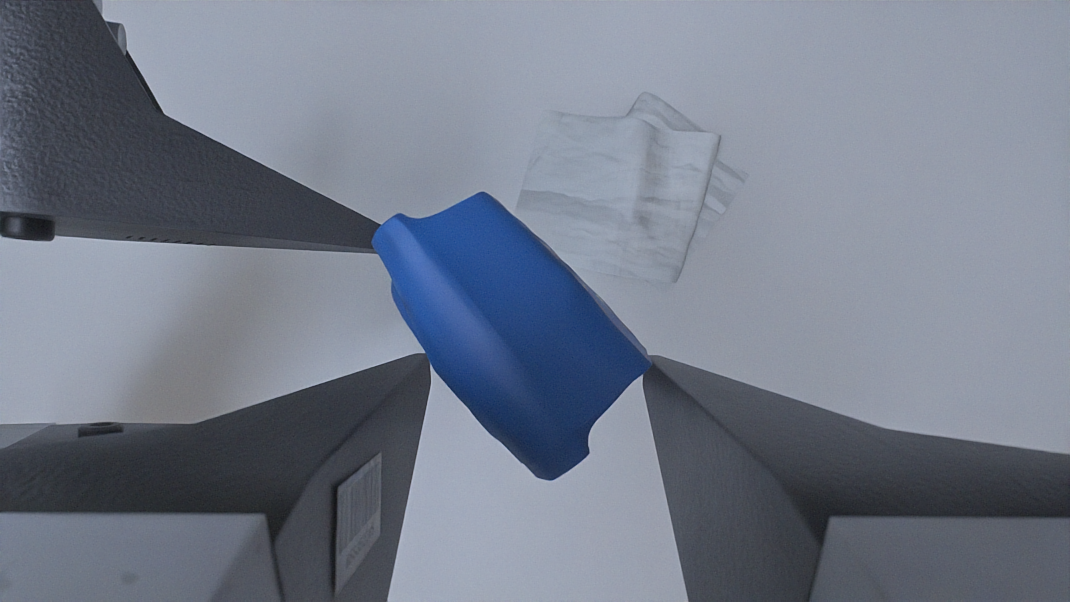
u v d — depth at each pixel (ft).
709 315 1.229
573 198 1.184
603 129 1.172
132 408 1.218
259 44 1.239
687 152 1.187
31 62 0.247
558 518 1.217
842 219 1.236
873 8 1.248
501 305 0.239
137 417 1.217
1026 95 1.245
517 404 0.232
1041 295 1.234
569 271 0.253
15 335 1.220
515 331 0.237
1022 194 1.239
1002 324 1.232
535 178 1.215
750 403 0.227
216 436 0.180
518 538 1.215
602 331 0.244
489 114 1.237
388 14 1.242
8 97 0.244
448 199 1.232
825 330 1.230
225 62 1.237
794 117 1.241
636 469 1.220
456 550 1.214
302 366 1.222
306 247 0.349
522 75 1.240
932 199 1.238
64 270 1.224
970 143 1.241
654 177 1.174
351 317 1.225
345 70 1.238
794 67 1.244
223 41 1.238
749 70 1.243
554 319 0.241
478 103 1.238
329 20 1.241
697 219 1.197
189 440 0.176
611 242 1.167
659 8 1.245
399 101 1.237
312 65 1.238
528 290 0.243
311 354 1.223
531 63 1.241
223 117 1.234
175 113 1.234
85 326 1.222
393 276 0.246
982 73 1.245
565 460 0.231
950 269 1.234
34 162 0.248
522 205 1.221
